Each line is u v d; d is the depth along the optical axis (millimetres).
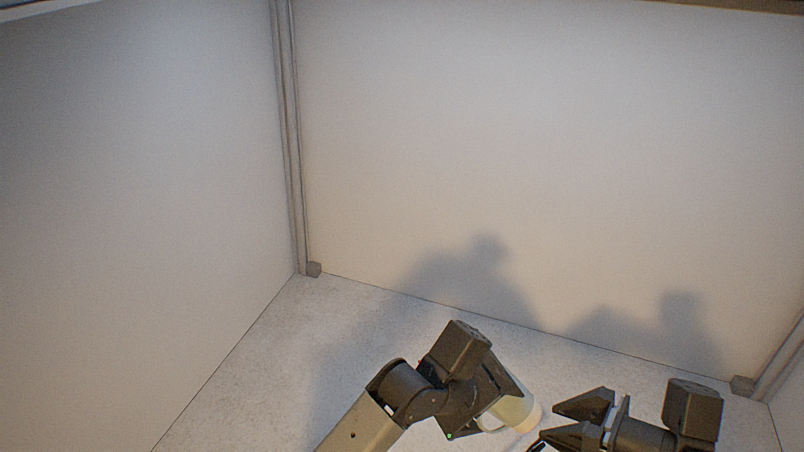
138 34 818
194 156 1016
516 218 1263
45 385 797
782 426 1167
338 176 1386
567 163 1142
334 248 1537
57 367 811
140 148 875
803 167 982
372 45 1153
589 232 1214
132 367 980
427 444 1130
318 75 1242
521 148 1161
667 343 1304
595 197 1161
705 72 954
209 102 1023
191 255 1078
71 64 718
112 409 953
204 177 1062
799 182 998
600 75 1020
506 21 1028
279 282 1515
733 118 979
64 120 727
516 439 1148
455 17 1058
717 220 1093
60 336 803
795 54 892
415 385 606
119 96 809
